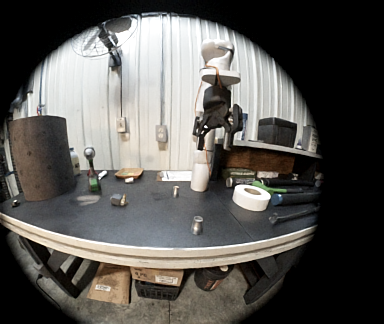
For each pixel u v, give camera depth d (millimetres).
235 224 334
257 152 869
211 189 600
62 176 519
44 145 412
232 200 482
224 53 227
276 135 619
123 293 754
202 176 550
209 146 499
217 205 448
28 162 378
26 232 325
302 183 597
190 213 404
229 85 232
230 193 549
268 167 904
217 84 230
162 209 429
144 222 359
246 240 267
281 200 388
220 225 336
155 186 640
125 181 673
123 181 713
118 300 708
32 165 390
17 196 451
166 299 761
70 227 312
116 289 772
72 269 766
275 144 640
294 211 350
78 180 724
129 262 303
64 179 532
